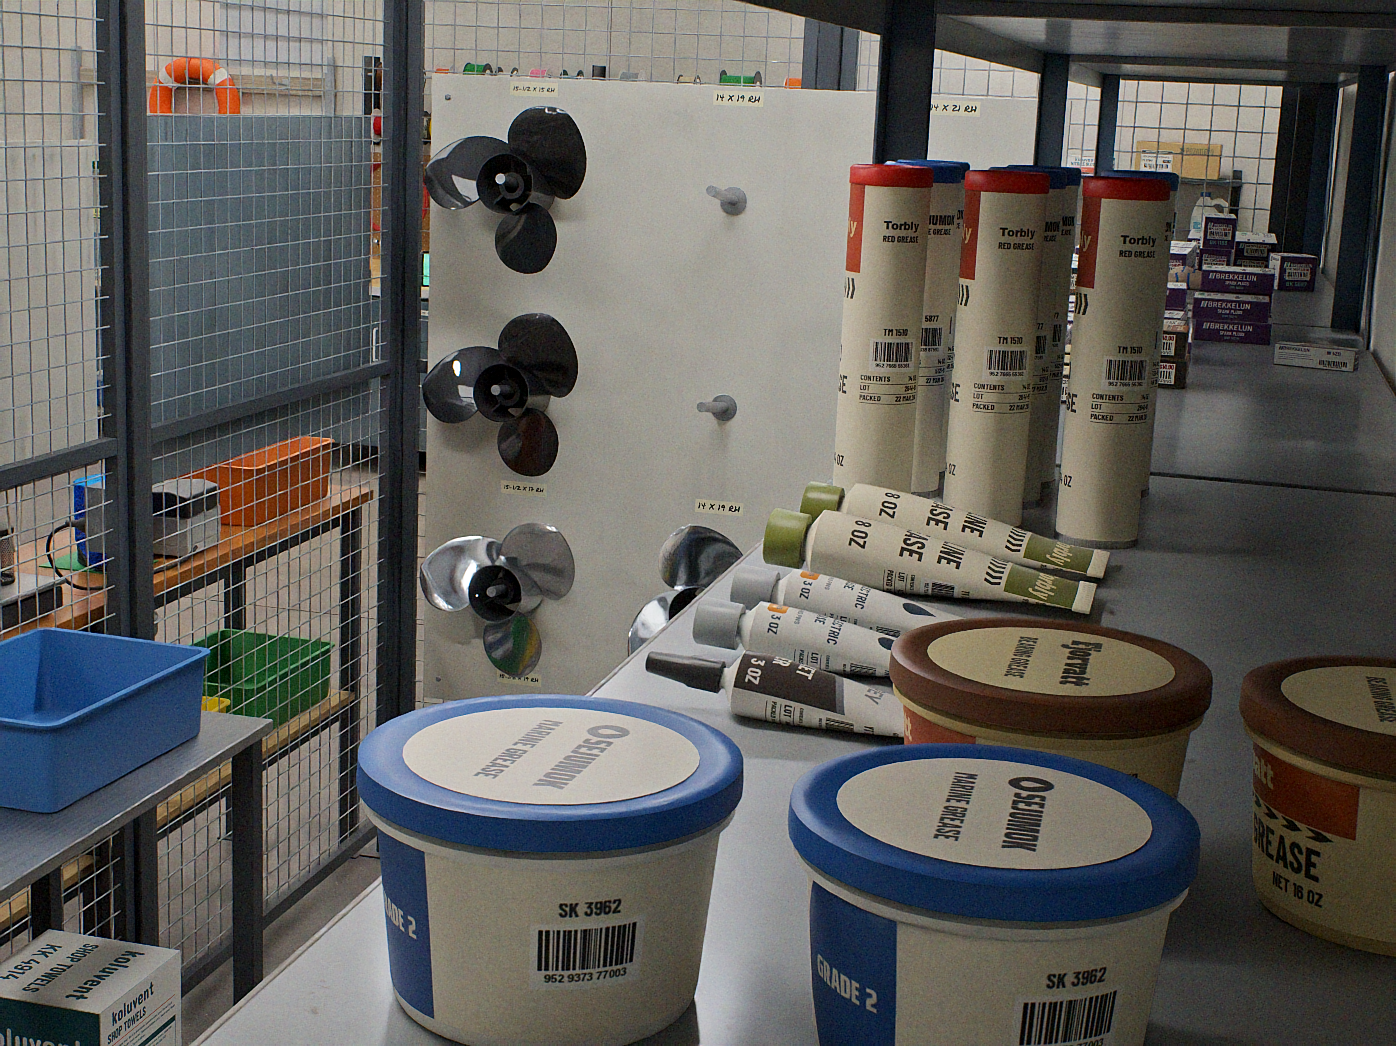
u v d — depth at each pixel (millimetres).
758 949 657
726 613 983
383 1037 584
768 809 787
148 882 3659
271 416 4051
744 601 1057
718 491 4407
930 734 713
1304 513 1433
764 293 4294
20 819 2630
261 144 3897
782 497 4372
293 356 4122
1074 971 532
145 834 3632
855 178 1291
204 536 3797
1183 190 8999
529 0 9602
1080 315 1270
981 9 1520
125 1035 2925
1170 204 1422
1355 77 3328
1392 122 2654
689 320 4348
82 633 3042
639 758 604
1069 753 686
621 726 634
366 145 4370
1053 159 2805
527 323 4308
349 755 4560
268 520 4289
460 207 4254
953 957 530
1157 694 693
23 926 3460
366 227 4411
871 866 531
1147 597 1162
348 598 4467
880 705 877
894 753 617
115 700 2738
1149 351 1268
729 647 987
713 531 4331
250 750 3055
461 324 4486
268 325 3999
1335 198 3870
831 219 4225
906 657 725
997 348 1283
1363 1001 638
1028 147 4092
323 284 4227
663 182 4303
